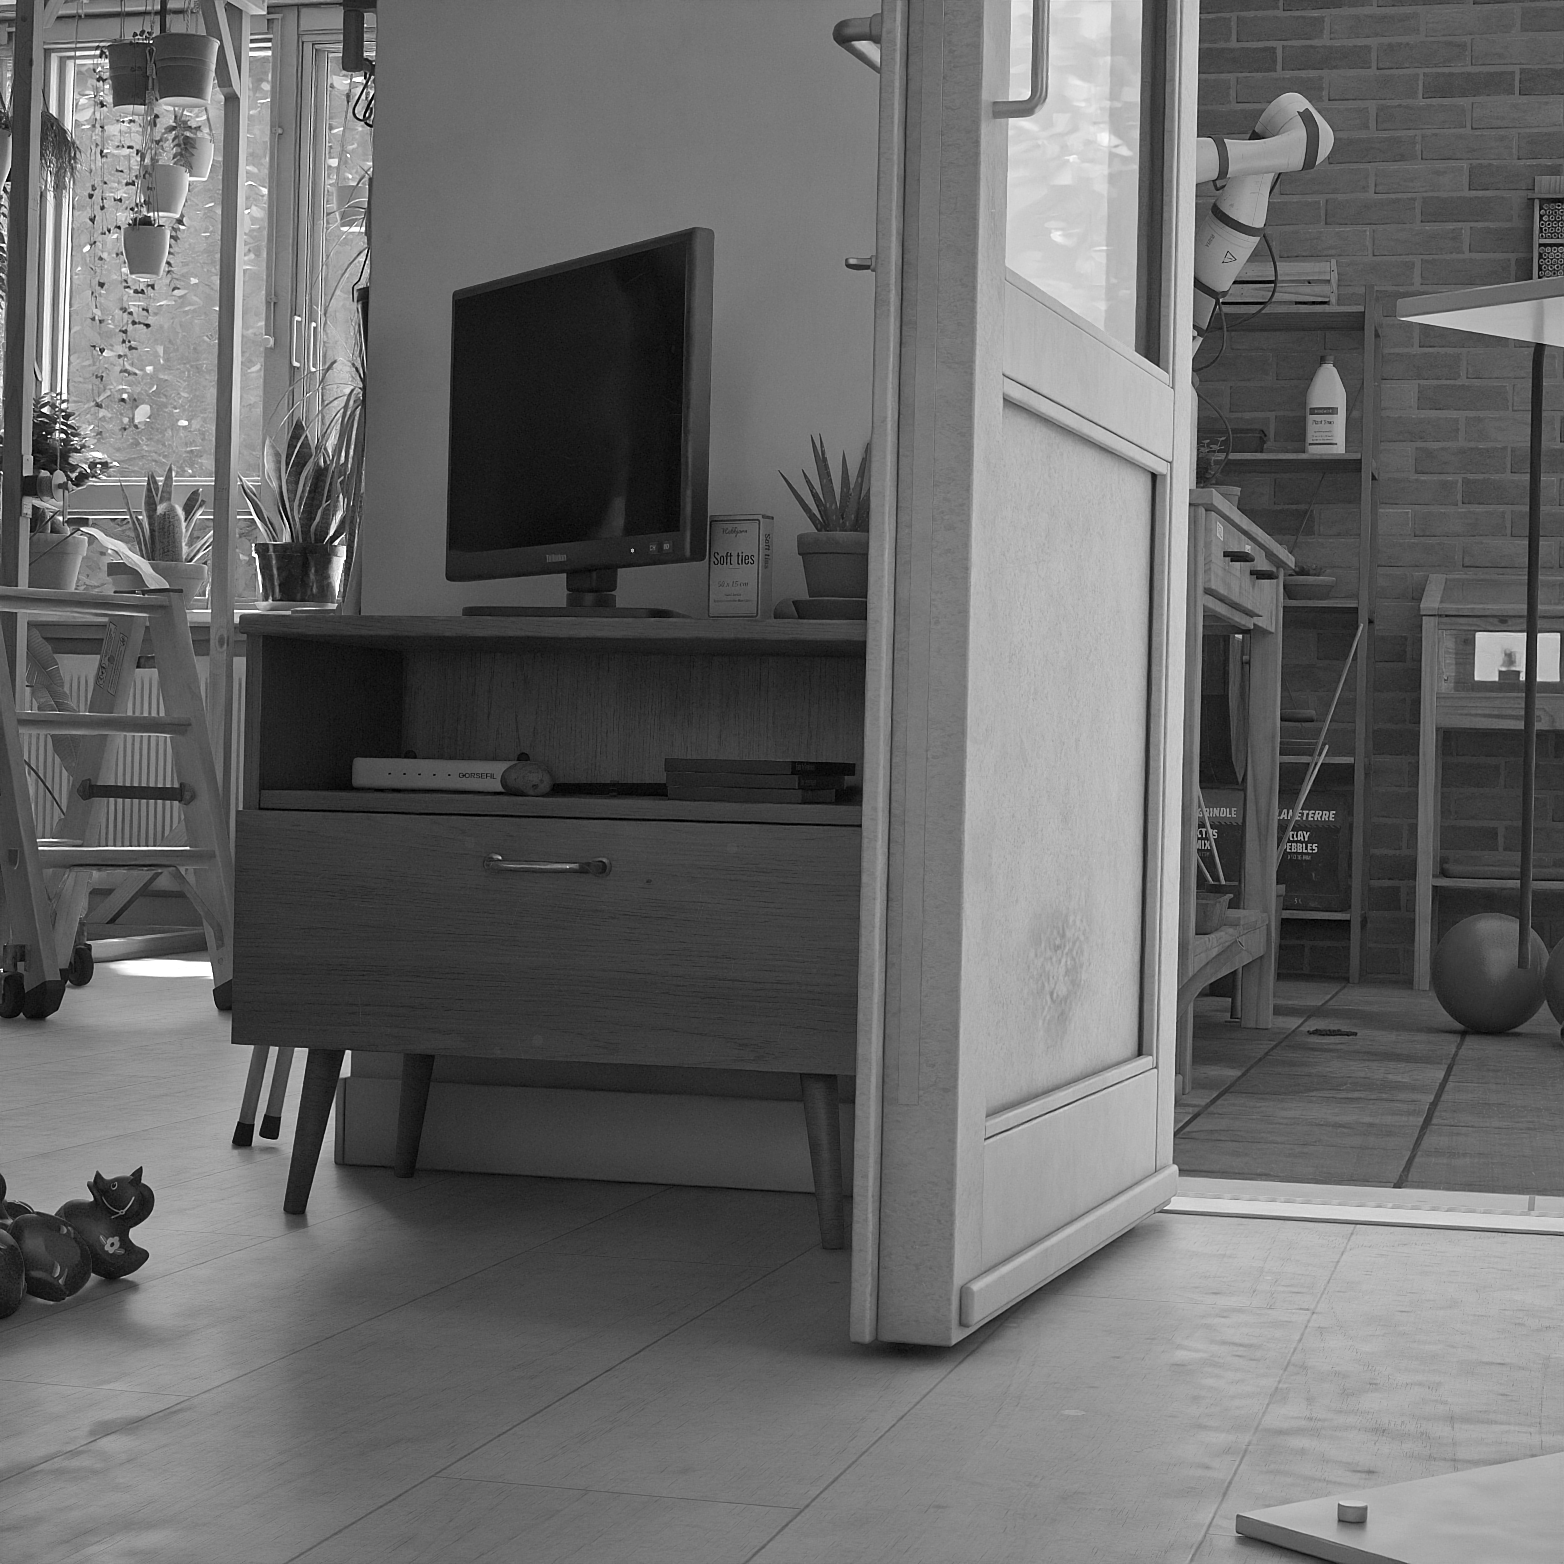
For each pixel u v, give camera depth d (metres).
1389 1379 2.294
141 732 5.459
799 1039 2.825
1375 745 7.172
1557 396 7.068
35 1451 1.947
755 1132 3.252
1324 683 7.204
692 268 2.858
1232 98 7.265
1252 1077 4.628
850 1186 3.225
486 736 3.321
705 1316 2.497
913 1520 1.827
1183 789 4.348
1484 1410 2.186
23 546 6.298
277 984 2.958
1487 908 7.107
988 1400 2.186
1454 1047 5.266
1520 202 7.092
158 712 7.505
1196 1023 5.673
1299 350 7.223
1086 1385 2.248
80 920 5.900
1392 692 7.166
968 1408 2.156
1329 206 7.202
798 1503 1.863
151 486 7.524
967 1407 2.160
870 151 3.235
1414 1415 2.164
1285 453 6.920
